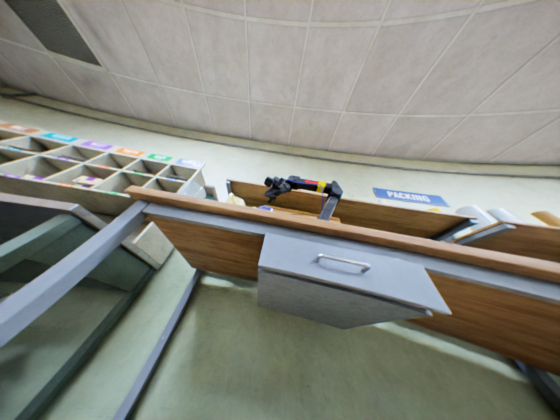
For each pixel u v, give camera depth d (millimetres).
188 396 769
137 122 2555
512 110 1856
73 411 767
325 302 527
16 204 634
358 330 945
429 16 1505
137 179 1295
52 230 600
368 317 539
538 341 715
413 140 2105
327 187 884
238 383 792
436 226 1242
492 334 777
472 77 1709
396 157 2276
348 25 1561
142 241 911
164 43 1903
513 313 614
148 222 1310
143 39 1930
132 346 864
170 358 836
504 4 1476
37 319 947
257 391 781
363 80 1777
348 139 2205
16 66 2510
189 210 540
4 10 2133
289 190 895
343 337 919
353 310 523
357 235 479
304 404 770
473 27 1536
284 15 1584
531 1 1473
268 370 820
